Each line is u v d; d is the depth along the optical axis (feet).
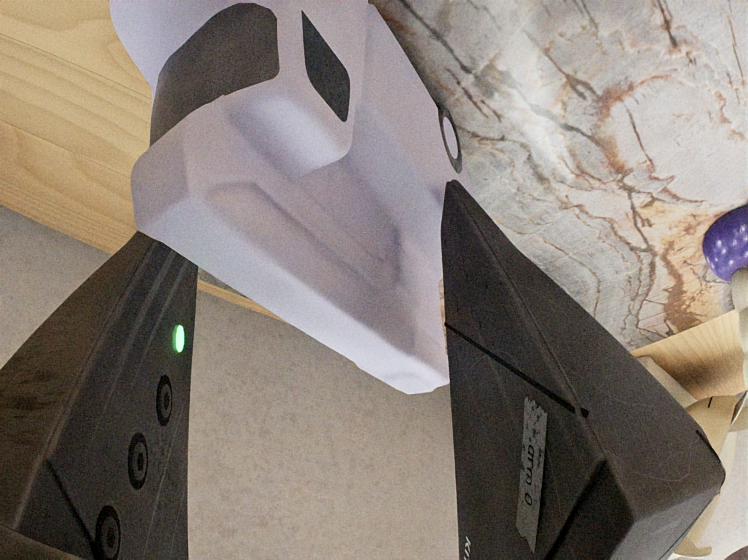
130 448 0.202
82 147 0.467
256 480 0.893
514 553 0.219
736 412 0.994
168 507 0.252
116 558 0.170
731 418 1.002
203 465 0.826
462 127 0.431
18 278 0.644
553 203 0.520
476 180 0.499
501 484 0.241
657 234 0.548
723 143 0.375
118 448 0.189
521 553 0.211
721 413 1.020
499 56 0.353
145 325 0.228
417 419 1.233
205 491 0.813
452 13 0.322
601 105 0.379
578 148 0.435
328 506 0.987
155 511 0.230
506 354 0.239
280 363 1.004
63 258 0.722
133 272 0.217
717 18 0.253
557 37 0.325
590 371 0.187
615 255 0.607
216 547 0.792
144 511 0.214
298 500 0.943
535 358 0.207
